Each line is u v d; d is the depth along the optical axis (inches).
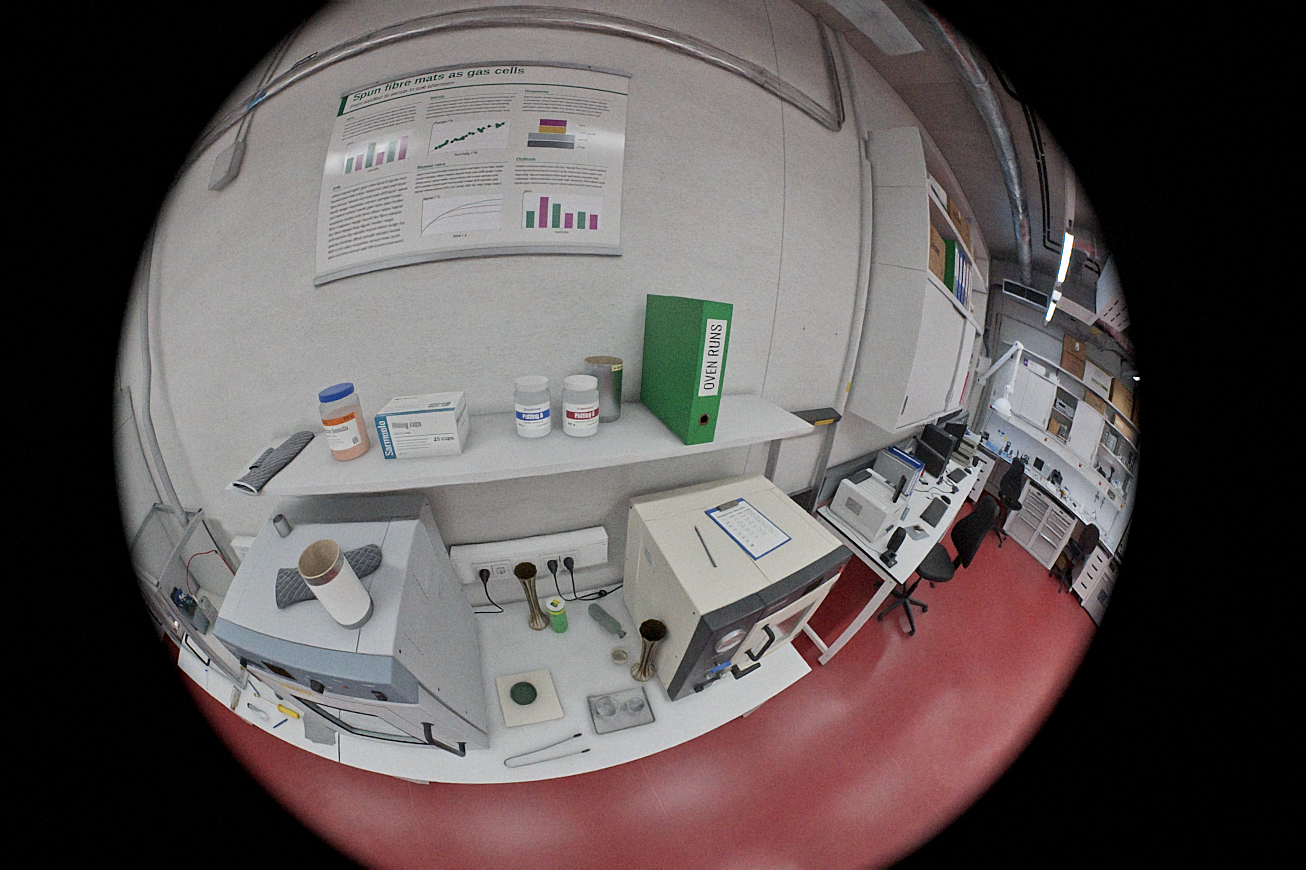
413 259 23.01
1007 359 84.47
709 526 34.56
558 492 39.55
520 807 24.84
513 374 31.77
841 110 27.86
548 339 31.61
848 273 42.04
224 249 9.86
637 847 18.40
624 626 43.09
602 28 15.62
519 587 44.32
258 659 6.72
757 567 28.74
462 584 40.44
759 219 33.36
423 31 8.81
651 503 38.23
